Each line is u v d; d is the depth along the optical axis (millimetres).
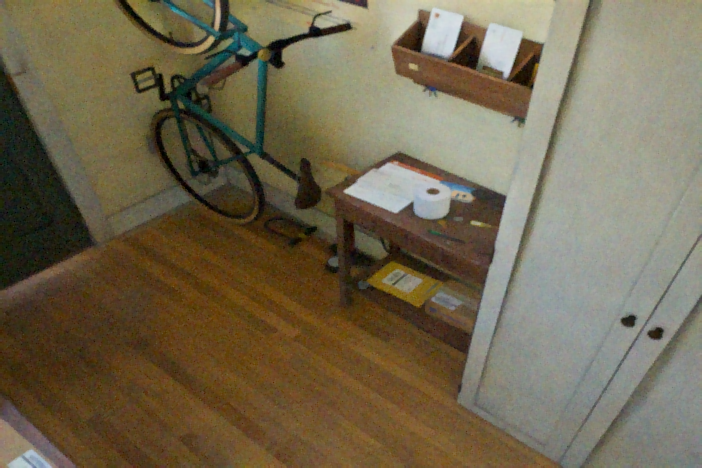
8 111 2532
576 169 1423
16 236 2913
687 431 1752
